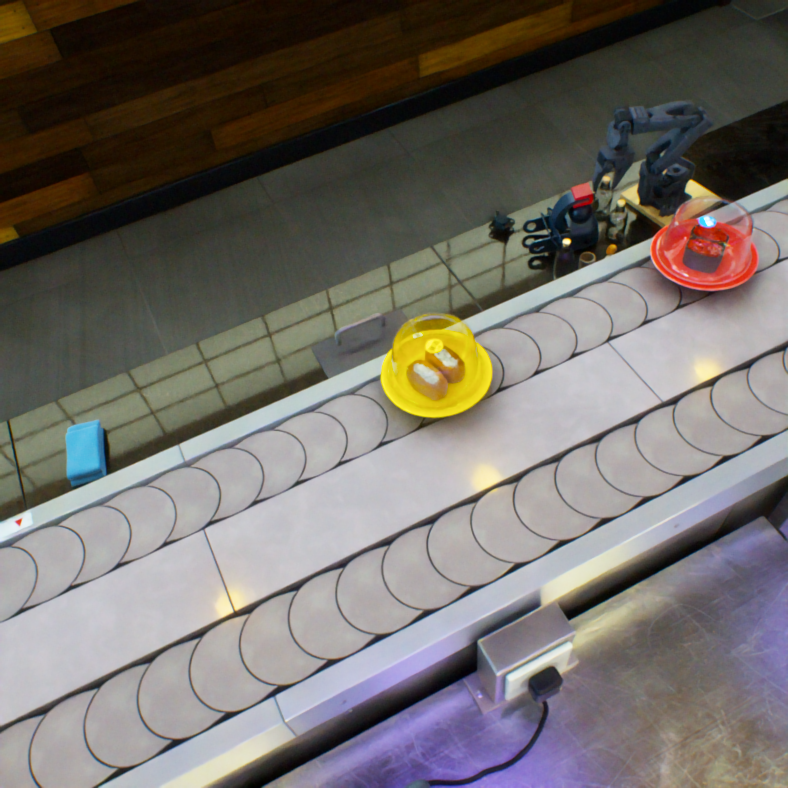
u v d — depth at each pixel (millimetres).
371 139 3134
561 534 872
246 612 861
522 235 1649
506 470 925
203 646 832
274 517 916
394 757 895
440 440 960
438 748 897
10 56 2354
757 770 852
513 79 3280
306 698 785
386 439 973
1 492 1374
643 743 880
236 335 1551
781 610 955
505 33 3113
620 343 1026
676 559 1069
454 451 948
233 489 949
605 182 1580
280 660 815
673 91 3139
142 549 911
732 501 934
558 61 3320
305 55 2790
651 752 873
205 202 2988
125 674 822
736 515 1041
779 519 1040
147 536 921
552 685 824
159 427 1429
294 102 2908
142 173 2840
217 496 946
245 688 801
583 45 3318
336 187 2967
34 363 2555
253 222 2887
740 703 895
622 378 991
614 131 1494
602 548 853
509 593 832
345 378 1034
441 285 1582
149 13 2447
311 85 2886
